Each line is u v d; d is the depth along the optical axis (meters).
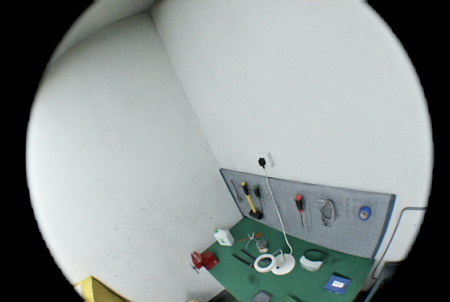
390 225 0.458
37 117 0.506
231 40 0.694
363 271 0.546
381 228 0.468
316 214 0.875
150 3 0.879
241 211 1.529
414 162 0.295
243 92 0.840
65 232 0.692
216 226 1.501
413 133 0.272
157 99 1.172
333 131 0.577
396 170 0.390
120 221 1.025
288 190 0.883
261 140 0.932
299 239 1.083
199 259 1.135
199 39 0.837
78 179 0.835
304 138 0.707
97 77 0.870
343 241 0.707
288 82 0.621
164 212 1.231
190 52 0.965
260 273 0.959
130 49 0.990
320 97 0.550
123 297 0.909
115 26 0.849
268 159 0.918
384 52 0.246
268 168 1.011
